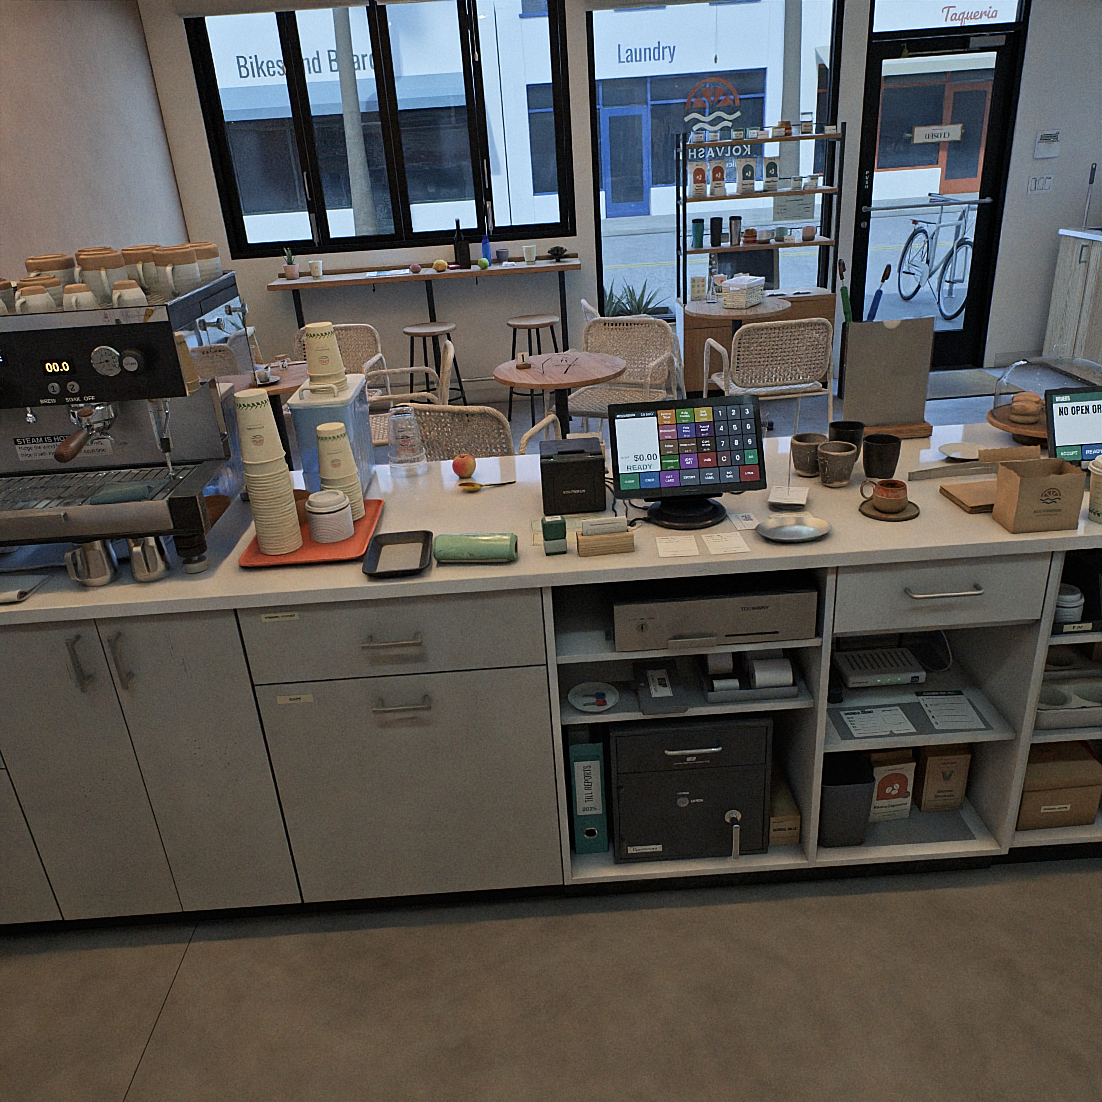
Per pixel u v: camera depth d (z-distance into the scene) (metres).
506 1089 1.796
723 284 5.146
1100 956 1.989
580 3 5.533
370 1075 1.841
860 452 2.307
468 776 2.004
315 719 1.931
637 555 1.831
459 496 2.201
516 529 1.992
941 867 2.232
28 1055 1.934
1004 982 1.945
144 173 5.378
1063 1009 1.879
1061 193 6.062
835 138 5.701
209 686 1.890
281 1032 1.944
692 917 2.156
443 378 4.646
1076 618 1.974
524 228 6.119
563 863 2.113
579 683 2.105
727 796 2.094
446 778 2.004
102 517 1.785
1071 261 5.926
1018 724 2.012
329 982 2.053
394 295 6.198
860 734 2.052
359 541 1.979
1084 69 5.765
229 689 1.895
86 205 4.644
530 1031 1.908
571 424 5.896
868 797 2.101
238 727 1.933
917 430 2.367
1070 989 1.920
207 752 1.957
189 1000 2.033
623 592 1.891
